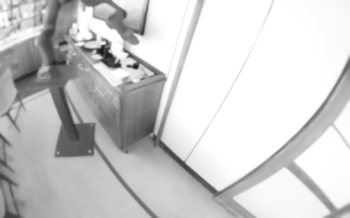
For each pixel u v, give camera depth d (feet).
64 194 3.177
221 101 2.997
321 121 1.501
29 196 2.484
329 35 0.970
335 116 1.258
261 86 2.267
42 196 2.760
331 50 1.057
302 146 1.886
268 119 2.393
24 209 2.049
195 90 3.358
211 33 2.479
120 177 4.244
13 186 2.305
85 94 5.213
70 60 5.404
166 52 3.455
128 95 3.078
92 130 5.201
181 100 3.806
